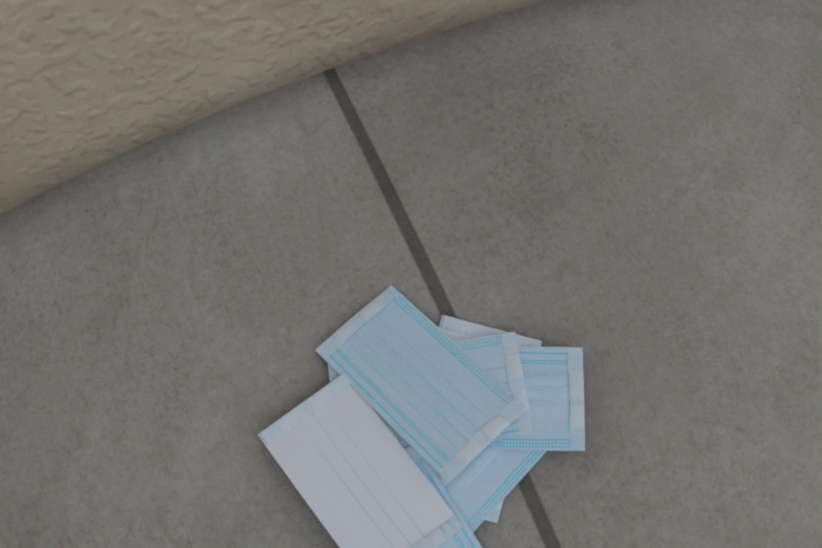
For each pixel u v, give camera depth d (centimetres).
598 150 63.5
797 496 58.6
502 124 64.0
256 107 64.7
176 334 61.4
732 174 63.2
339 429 58.2
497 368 58.9
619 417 59.8
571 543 58.4
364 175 63.4
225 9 51.6
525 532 58.5
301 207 63.0
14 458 60.0
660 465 59.2
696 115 64.1
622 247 62.1
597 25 65.8
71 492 59.5
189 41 53.4
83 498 59.4
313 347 61.0
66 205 63.5
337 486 57.3
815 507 58.4
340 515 56.7
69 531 59.0
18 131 53.9
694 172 63.2
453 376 58.6
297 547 58.6
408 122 64.1
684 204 62.7
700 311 61.1
